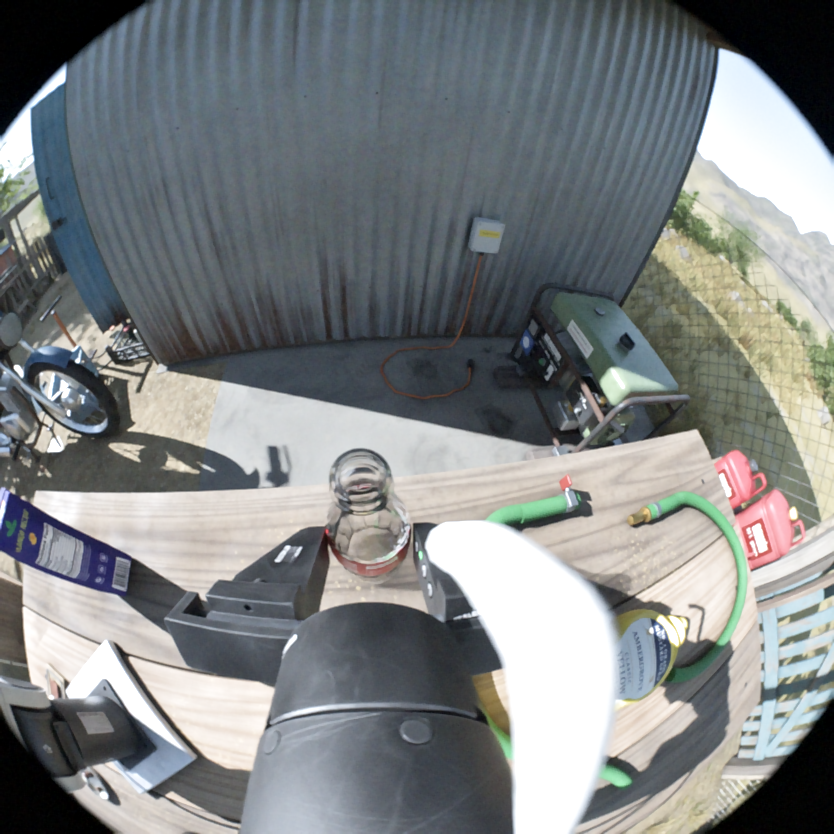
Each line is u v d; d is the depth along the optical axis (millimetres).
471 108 633
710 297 3305
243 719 151
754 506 608
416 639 64
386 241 1071
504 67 479
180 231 798
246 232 916
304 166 749
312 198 861
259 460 1112
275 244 978
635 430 1378
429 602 121
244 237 929
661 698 161
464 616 93
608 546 267
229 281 1060
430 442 1229
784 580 483
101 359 1347
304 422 1227
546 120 647
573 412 1131
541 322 1110
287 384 1329
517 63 450
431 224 1030
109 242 673
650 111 486
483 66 484
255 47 301
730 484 673
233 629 74
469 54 440
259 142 625
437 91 578
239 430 1175
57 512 204
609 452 334
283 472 1097
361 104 597
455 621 86
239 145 610
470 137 739
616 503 296
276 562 123
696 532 276
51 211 536
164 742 102
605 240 1113
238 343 1348
